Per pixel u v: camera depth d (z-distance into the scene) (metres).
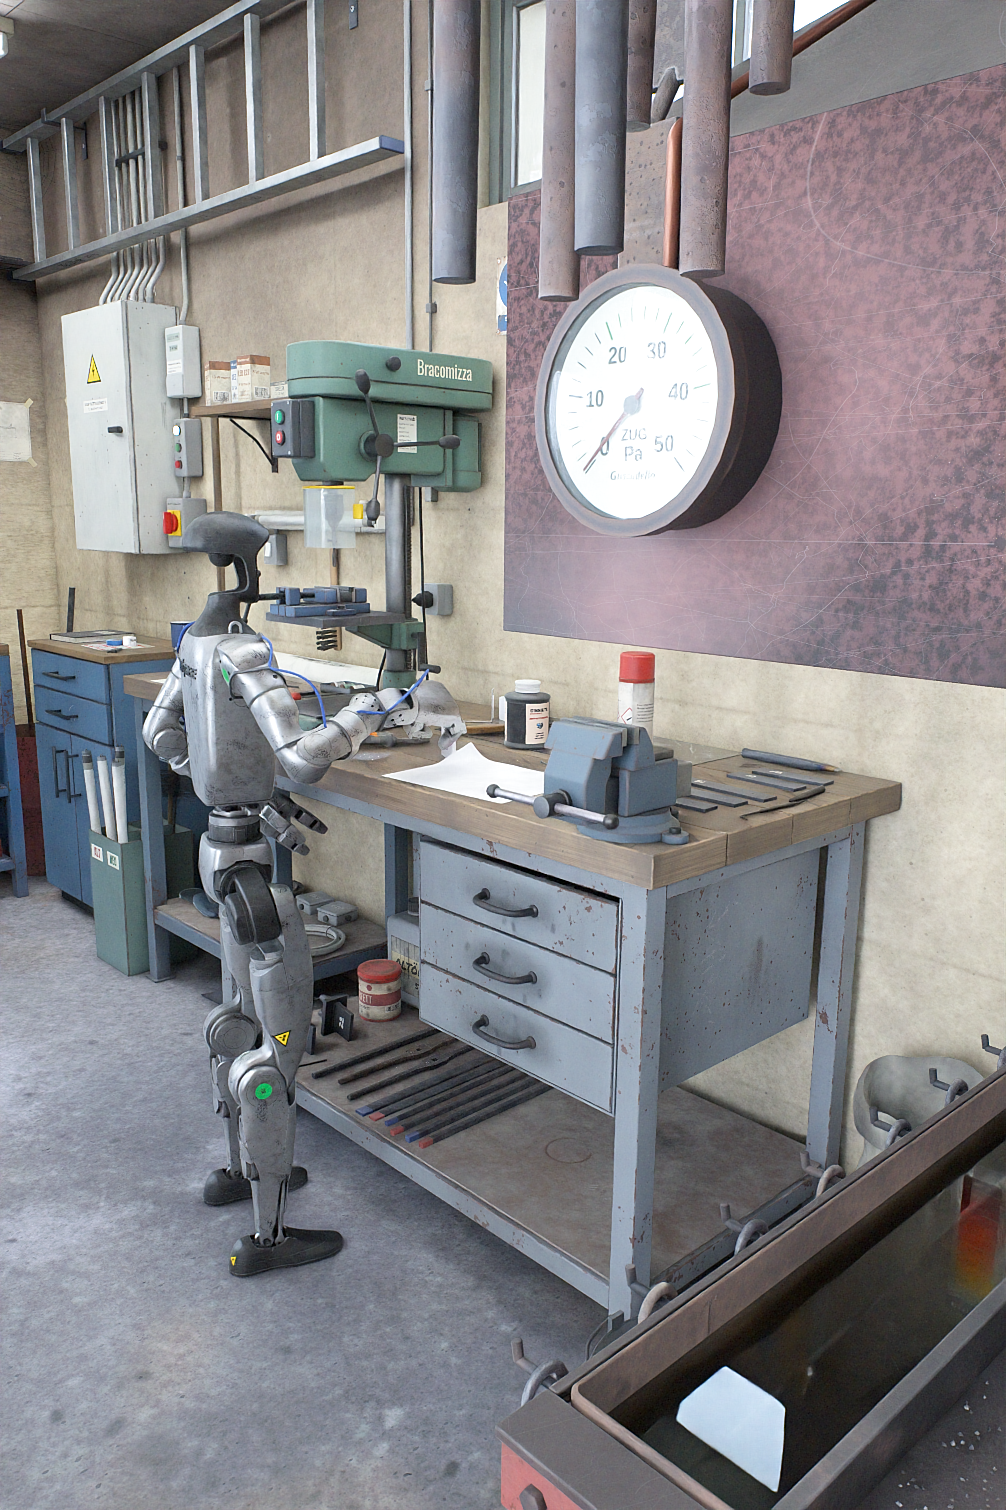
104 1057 2.865
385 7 2.688
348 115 2.837
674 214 0.466
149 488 3.567
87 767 3.370
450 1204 2.066
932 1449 0.680
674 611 0.511
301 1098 2.398
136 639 3.657
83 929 3.735
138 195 3.626
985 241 0.393
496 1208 1.983
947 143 0.397
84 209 3.899
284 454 2.290
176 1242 2.144
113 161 3.557
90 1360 1.845
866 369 0.430
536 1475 0.676
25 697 4.474
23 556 4.382
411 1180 2.352
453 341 2.676
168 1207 2.252
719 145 0.260
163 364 3.533
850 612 0.449
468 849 2.051
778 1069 2.287
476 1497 1.596
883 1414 0.653
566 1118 2.278
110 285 3.752
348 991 3.275
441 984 1.996
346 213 2.894
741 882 1.867
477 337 2.617
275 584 3.363
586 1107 2.321
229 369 3.143
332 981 3.344
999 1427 0.695
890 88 0.414
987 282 0.394
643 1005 1.656
